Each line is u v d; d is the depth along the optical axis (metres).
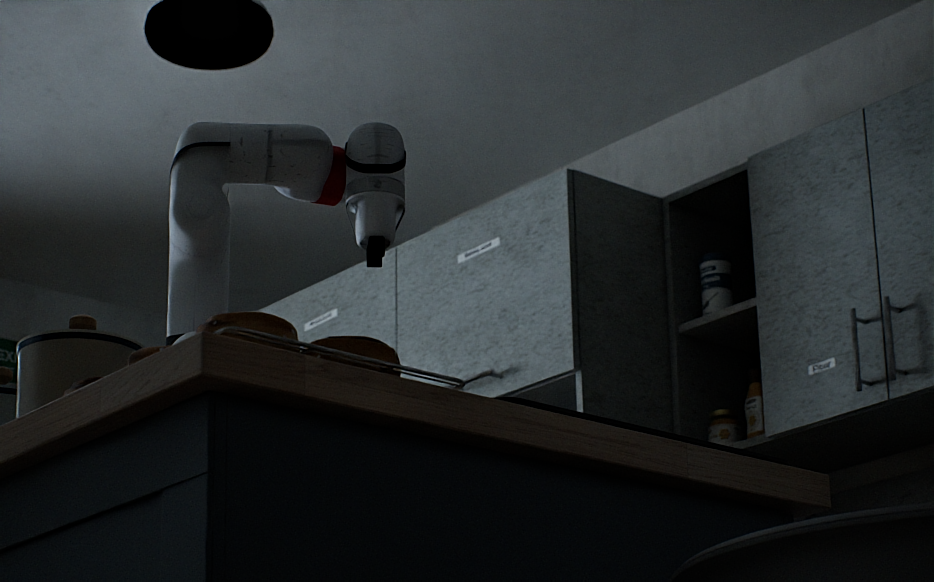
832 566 1.620
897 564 1.595
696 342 4.618
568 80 4.990
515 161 5.444
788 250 4.336
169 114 5.121
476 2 4.604
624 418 4.430
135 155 5.352
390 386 1.806
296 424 1.766
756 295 4.410
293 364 1.742
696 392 4.573
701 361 4.612
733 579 1.697
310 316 5.167
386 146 2.706
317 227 5.853
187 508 1.705
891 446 4.366
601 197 4.570
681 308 4.615
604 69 4.937
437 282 4.795
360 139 2.709
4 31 4.674
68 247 5.956
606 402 4.407
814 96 4.829
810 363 4.224
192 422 1.725
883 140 4.192
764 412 4.296
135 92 4.998
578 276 4.454
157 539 1.743
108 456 1.822
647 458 1.994
